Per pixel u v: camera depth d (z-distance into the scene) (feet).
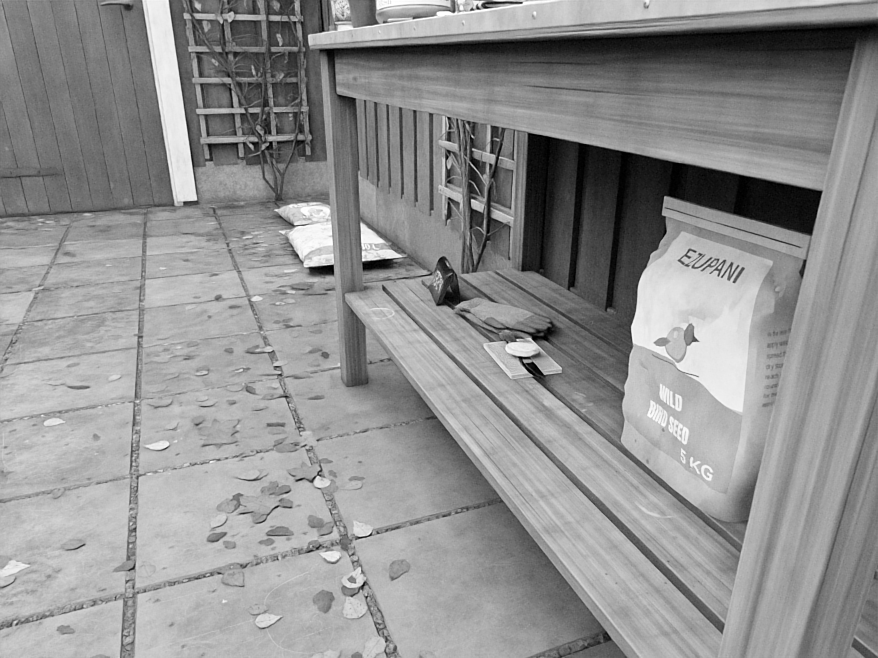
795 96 1.346
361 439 4.945
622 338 4.537
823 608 1.453
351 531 3.981
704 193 4.117
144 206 12.490
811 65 1.304
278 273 8.724
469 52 2.697
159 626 3.320
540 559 3.765
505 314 4.703
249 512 4.155
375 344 6.585
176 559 3.764
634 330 3.071
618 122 1.879
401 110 9.200
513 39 2.117
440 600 3.482
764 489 1.495
